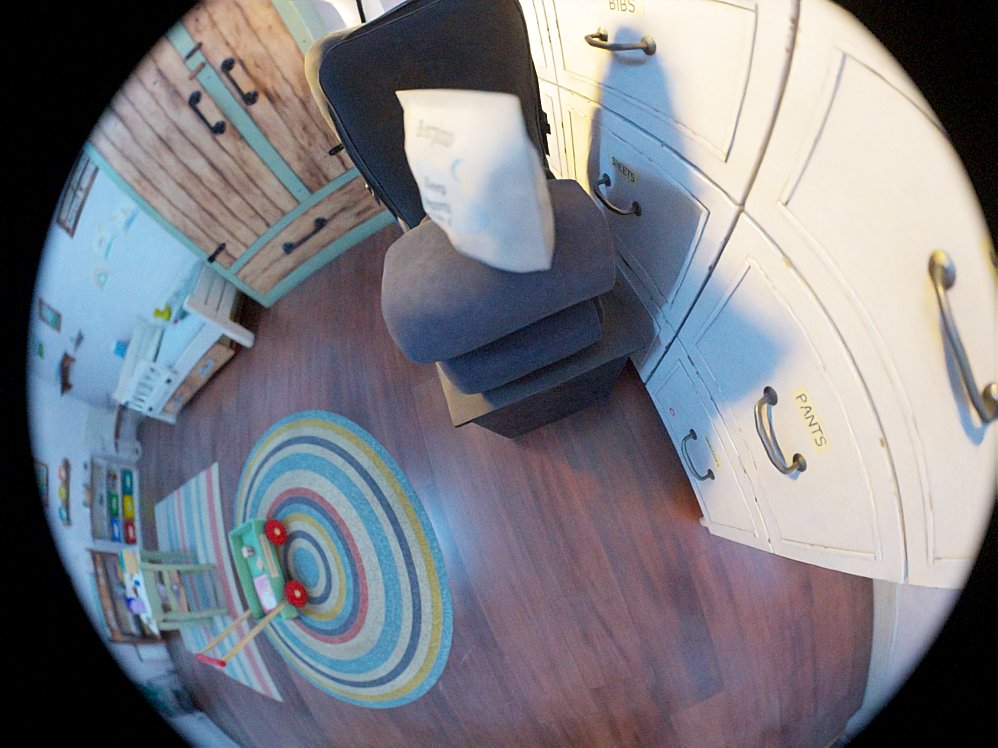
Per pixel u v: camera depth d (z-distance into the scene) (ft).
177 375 3.442
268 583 2.286
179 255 3.398
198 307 2.883
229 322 3.590
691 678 1.537
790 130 0.333
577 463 2.533
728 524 1.472
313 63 0.433
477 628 2.145
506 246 0.715
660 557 2.103
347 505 2.769
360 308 3.673
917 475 0.228
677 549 2.093
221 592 2.584
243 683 1.822
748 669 1.378
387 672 2.019
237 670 1.943
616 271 1.900
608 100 0.914
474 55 0.610
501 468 2.642
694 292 1.147
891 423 0.332
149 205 1.377
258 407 3.566
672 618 1.862
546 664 1.910
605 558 2.202
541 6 0.690
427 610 2.262
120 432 4.495
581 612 2.061
